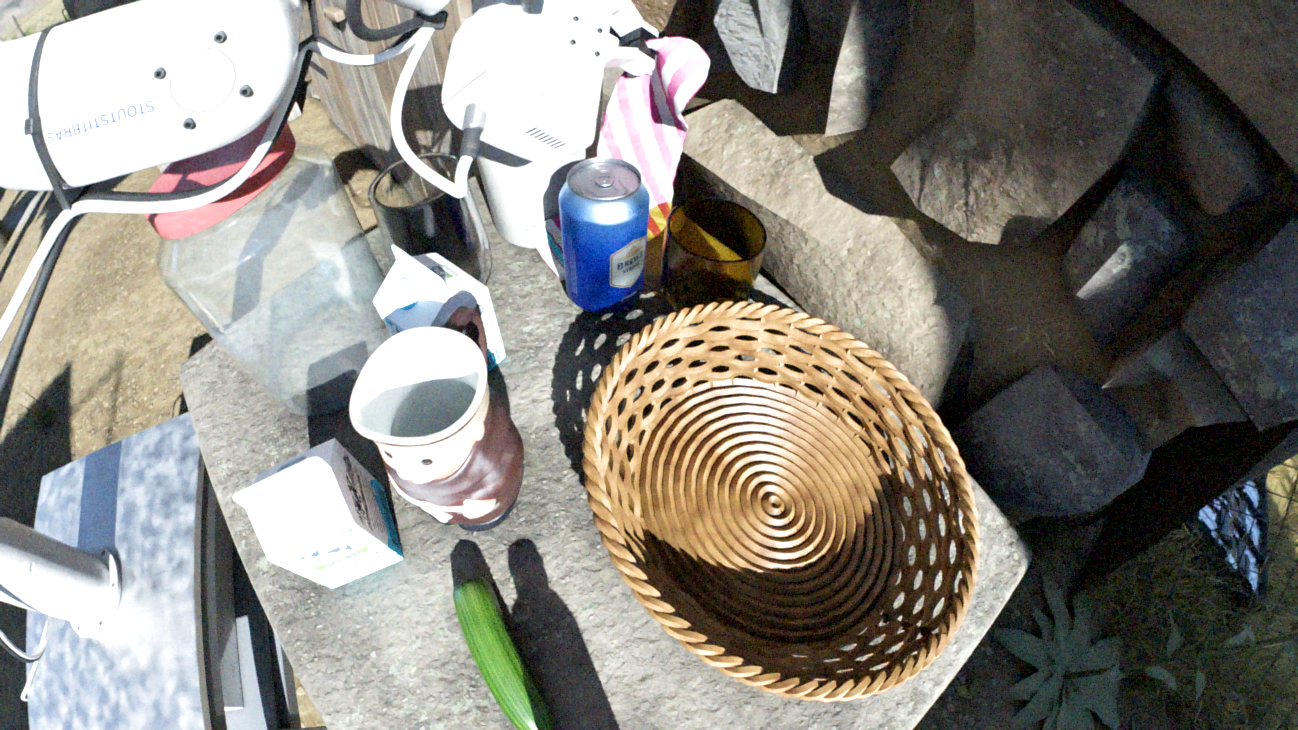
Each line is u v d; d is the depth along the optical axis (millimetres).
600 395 330
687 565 345
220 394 401
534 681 308
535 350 415
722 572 344
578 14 207
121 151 118
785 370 388
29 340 1167
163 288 1202
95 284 1243
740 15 295
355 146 1409
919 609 340
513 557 352
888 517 360
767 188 411
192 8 95
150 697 437
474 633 305
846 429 387
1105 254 203
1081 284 234
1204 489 447
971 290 350
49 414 1019
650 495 366
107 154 115
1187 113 116
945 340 384
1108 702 777
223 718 474
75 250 1346
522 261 453
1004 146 225
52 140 93
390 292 326
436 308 314
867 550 352
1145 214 172
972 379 402
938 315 379
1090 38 130
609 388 333
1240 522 796
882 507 365
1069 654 831
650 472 372
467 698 316
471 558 351
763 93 381
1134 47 119
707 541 352
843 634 330
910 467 352
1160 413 249
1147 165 170
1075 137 175
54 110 84
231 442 382
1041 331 314
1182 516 480
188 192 170
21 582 331
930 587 311
